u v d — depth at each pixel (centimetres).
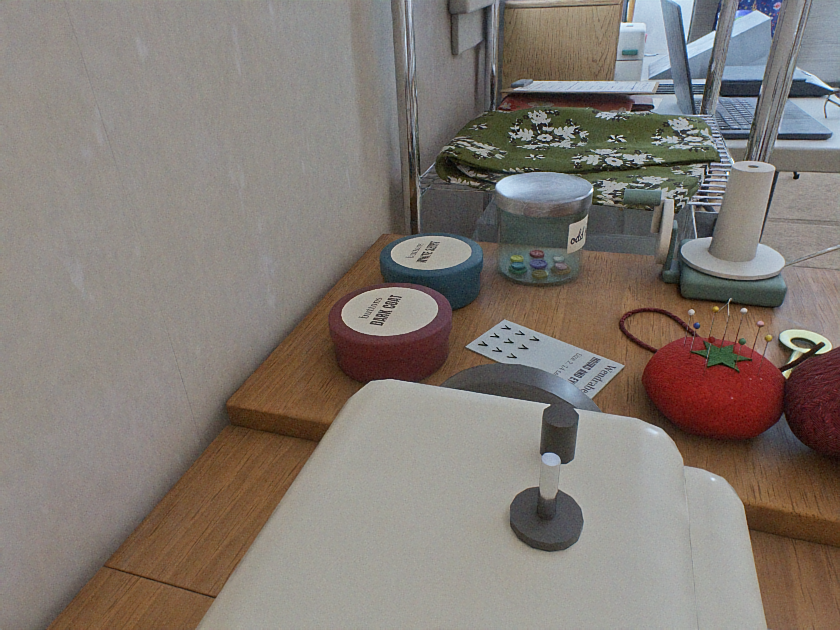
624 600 11.7
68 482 33.4
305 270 56.6
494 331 50.0
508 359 46.4
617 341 48.2
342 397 43.5
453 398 17.3
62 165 30.7
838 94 381.0
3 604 30.6
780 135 108.7
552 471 12.3
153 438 39.5
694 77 162.9
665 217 52.7
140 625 31.1
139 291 36.7
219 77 41.5
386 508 13.9
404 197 74.8
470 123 90.4
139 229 36.1
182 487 39.2
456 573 12.3
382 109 70.0
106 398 35.3
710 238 57.8
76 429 33.5
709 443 37.8
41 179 29.7
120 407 36.4
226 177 43.5
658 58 197.6
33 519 31.6
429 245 56.2
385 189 74.0
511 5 108.8
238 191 45.1
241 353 48.0
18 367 29.7
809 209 273.2
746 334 48.3
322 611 11.7
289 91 50.3
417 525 13.4
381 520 13.6
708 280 52.0
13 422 29.8
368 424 16.4
